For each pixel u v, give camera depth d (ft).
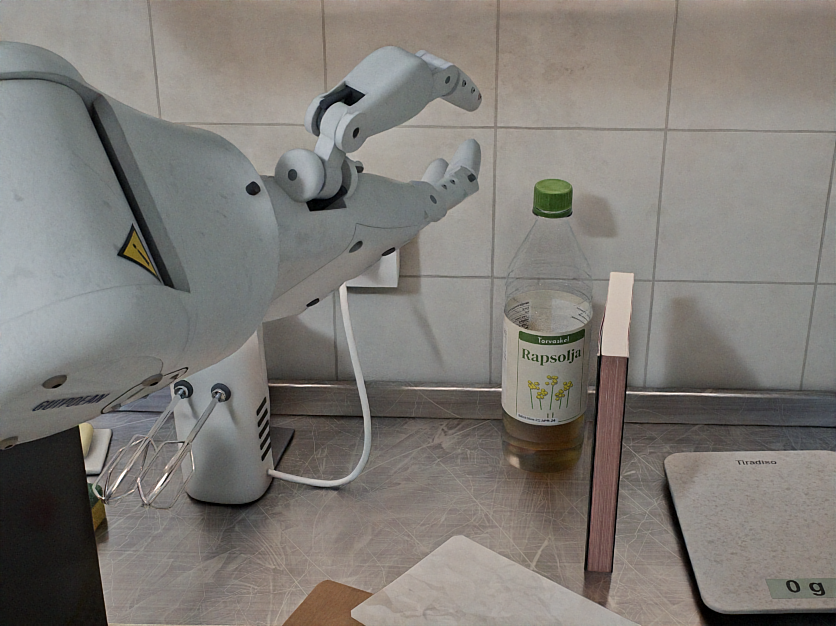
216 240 1.414
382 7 4.006
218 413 4.044
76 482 3.469
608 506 3.826
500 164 4.219
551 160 4.205
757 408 4.532
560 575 3.924
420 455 4.431
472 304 4.452
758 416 4.546
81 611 3.635
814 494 4.145
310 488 4.283
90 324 1.206
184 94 4.161
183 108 4.182
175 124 1.490
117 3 4.038
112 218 1.285
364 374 4.596
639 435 4.522
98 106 1.389
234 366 3.982
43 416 1.311
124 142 1.373
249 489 4.180
